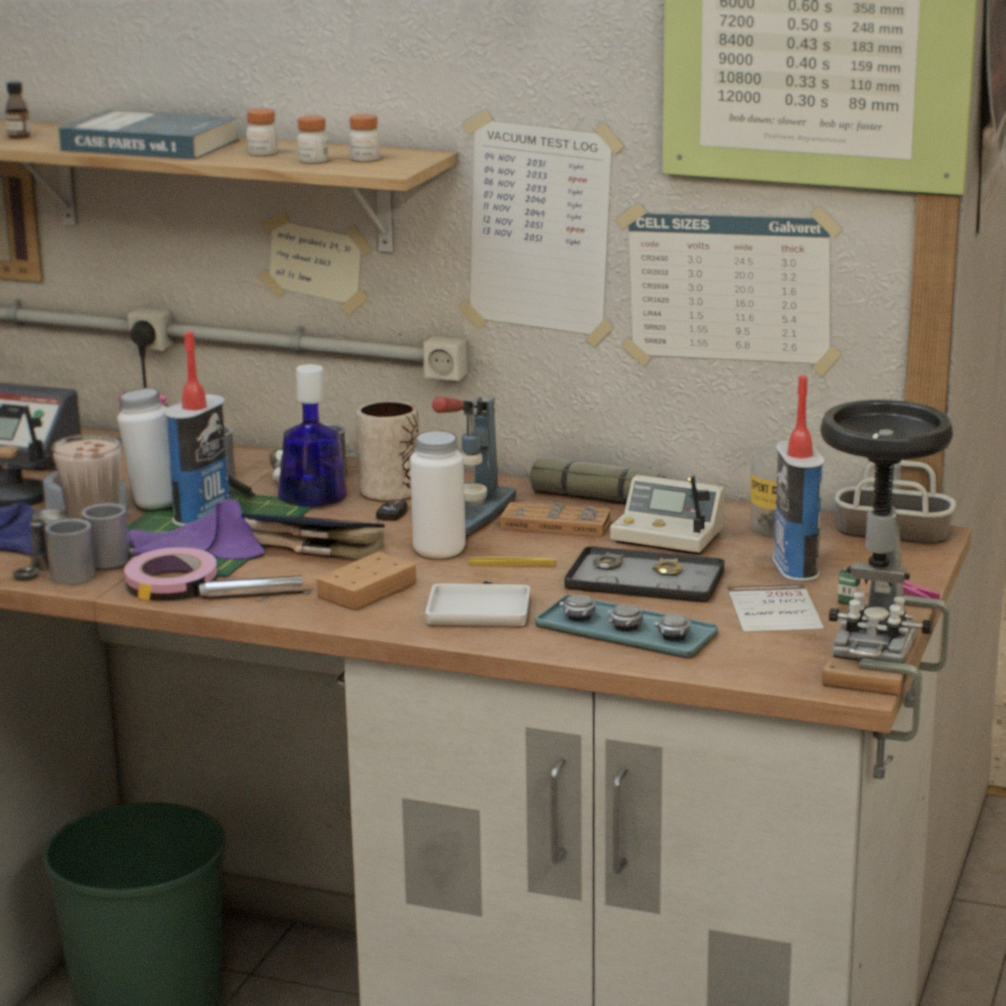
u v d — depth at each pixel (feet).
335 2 10.275
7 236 11.246
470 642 8.971
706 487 10.059
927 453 8.263
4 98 10.994
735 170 9.928
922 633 8.710
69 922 10.804
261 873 12.289
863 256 9.950
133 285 11.160
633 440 10.629
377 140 10.102
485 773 9.124
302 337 10.907
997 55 9.932
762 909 8.956
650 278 10.295
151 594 9.345
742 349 10.285
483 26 10.099
